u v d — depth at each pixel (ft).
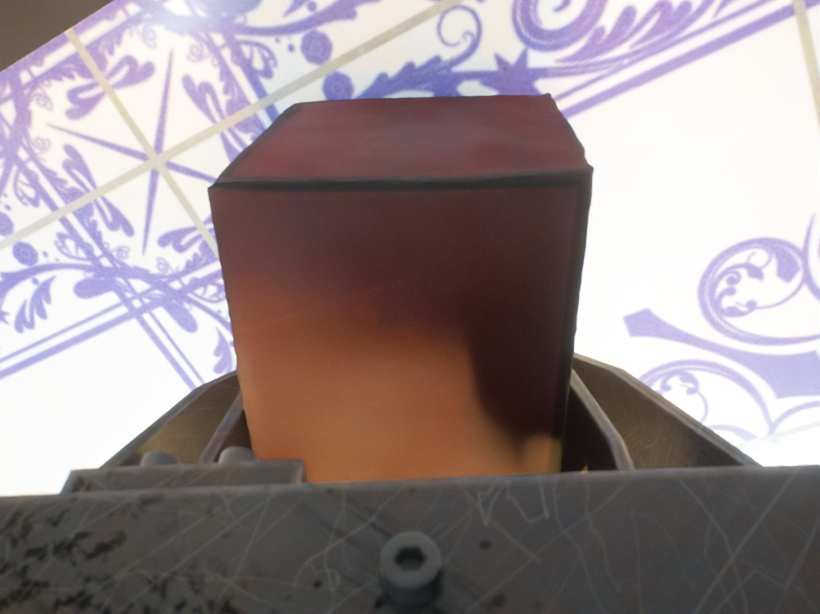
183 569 0.166
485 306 0.290
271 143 0.328
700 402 0.505
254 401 0.328
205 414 0.373
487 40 0.393
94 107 0.434
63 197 0.468
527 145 0.305
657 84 0.397
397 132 0.338
